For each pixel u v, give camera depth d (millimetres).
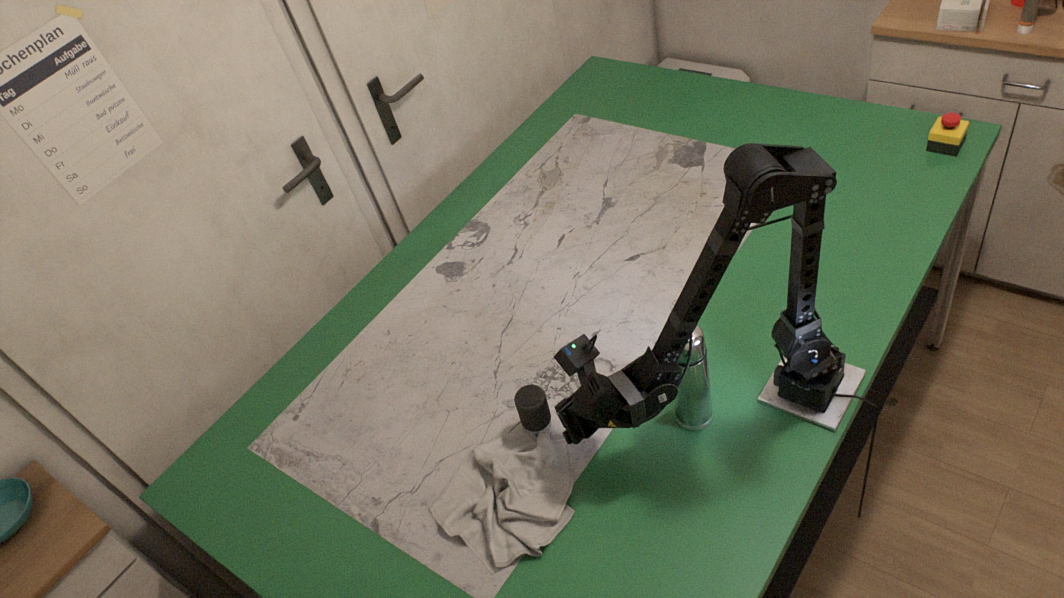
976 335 2446
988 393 2303
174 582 1785
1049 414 2220
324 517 1515
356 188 2112
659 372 1266
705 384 1386
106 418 1723
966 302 2538
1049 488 2080
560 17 2589
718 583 1272
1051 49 1923
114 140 1549
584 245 1884
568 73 2724
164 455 1874
